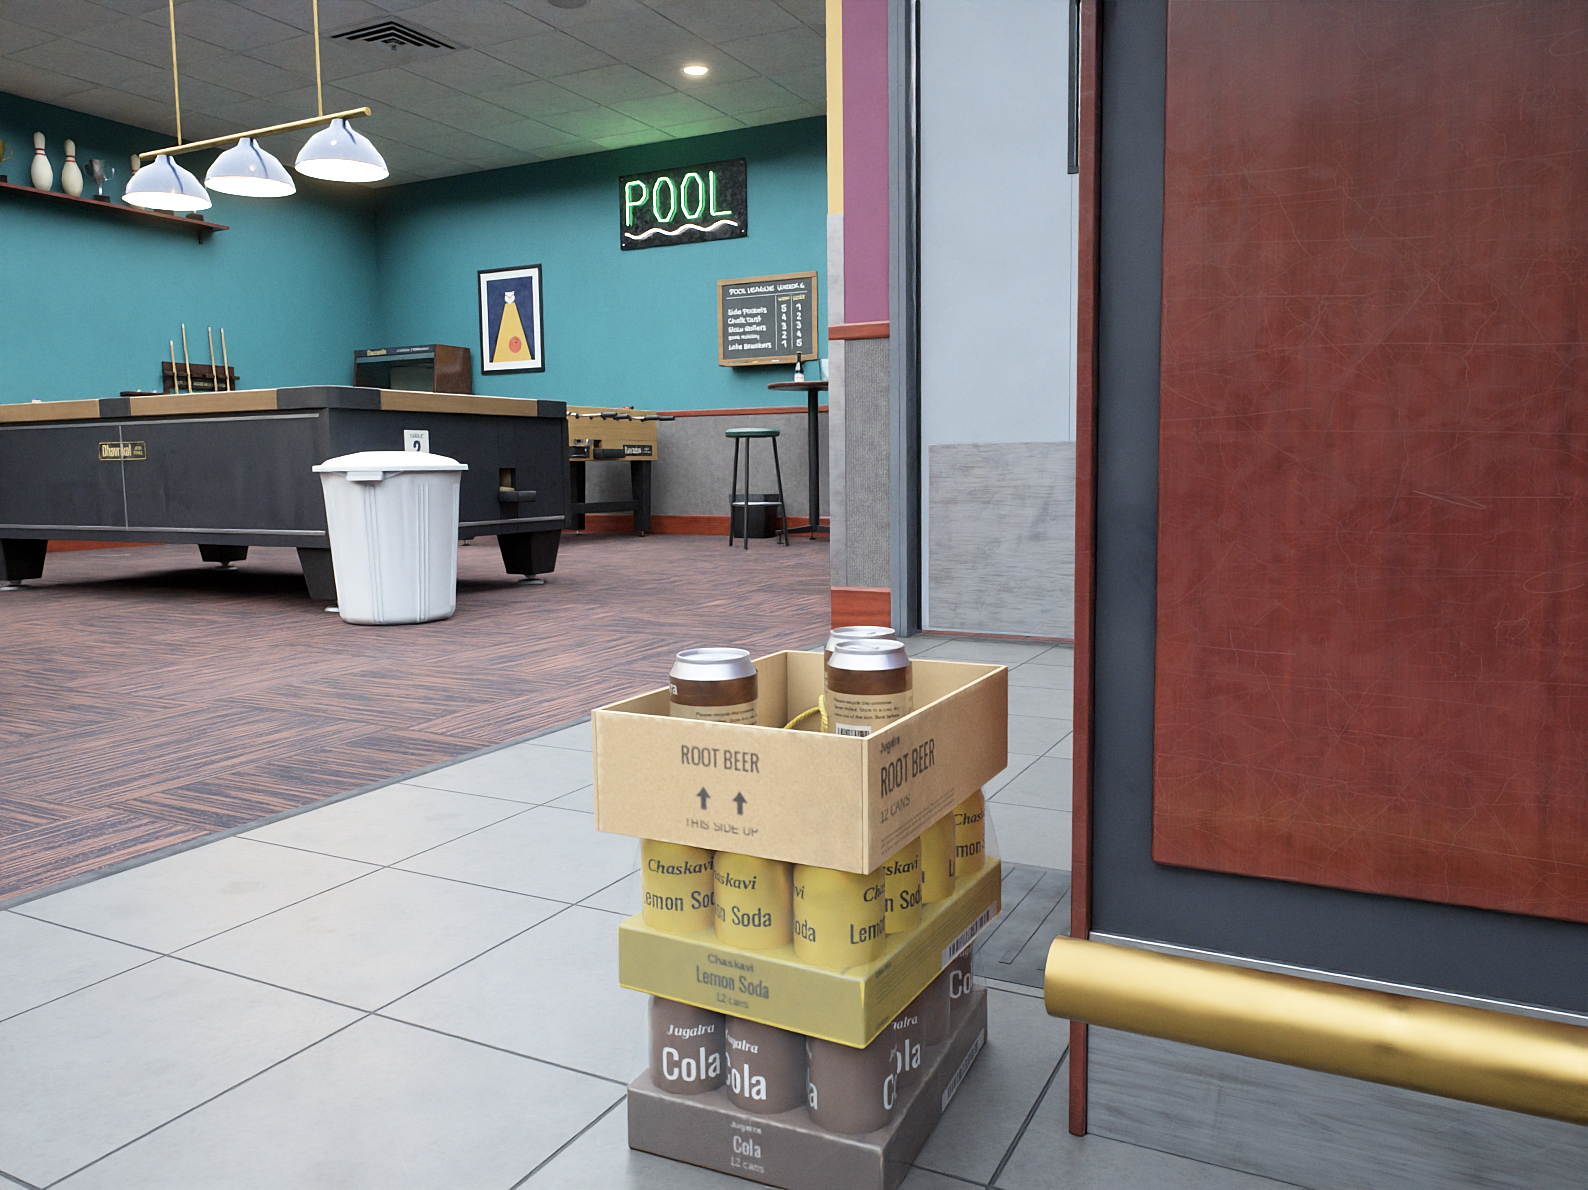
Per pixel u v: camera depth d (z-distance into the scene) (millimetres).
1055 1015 704
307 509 4159
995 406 3320
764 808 791
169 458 4479
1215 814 831
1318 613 788
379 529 3793
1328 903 812
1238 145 784
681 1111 861
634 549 7299
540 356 9309
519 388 9444
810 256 8163
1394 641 769
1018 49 3198
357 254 9829
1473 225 727
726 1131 846
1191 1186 831
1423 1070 607
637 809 840
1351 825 791
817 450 7736
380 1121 927
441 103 7676
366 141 4774
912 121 3370
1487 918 768
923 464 3435
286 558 6896
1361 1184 811
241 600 4680
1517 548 732
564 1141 896
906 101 3325
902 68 3311
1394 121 741
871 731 883
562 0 5984
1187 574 825
